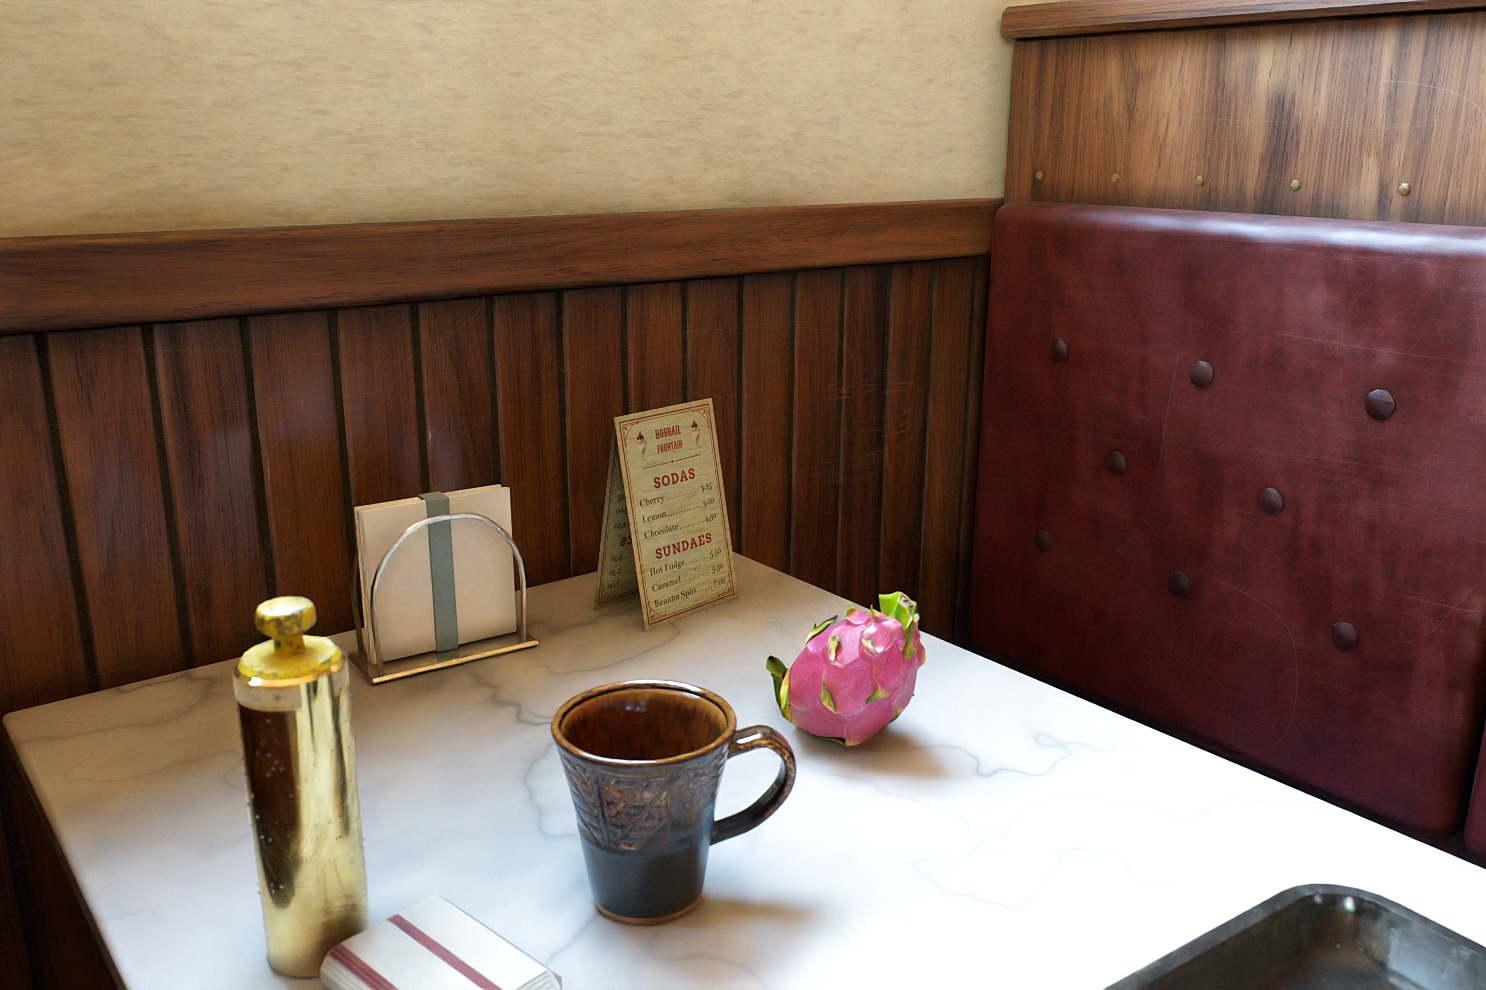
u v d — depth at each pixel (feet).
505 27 3.168
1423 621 3.266
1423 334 3.142
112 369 2.769
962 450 4.638
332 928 1.869
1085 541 4.091
